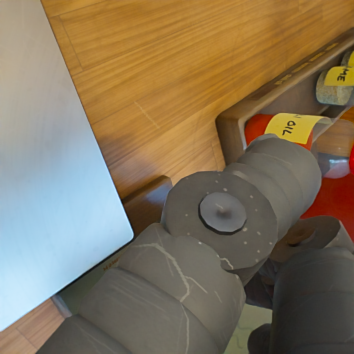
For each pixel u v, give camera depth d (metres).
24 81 0.109
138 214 0.228
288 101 0.331
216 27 0.249
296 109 0.346
